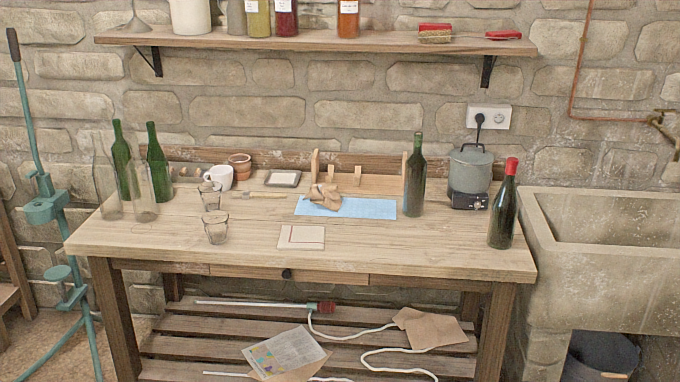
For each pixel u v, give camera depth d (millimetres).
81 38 2104
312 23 1985
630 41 1920
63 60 2146
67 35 2094
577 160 2121
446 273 1649
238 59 2089
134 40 1846
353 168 2181
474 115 2023
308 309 2400
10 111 2271
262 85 2117
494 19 1921
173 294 2458
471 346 2234
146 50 2109
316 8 1974
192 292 2619
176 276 2417
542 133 2091
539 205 2126
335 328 2325
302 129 2195
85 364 2437
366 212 1914
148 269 1831
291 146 2213
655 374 2124
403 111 2103
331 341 2256
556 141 2113
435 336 2247
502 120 2035
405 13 1951
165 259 1730
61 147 2323
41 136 2309
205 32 1887
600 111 2030
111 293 1869
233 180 2139
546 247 1765
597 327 1873
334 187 1900
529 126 2083
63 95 2216
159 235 1782
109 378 2366
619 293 1799
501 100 2061
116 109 2235
